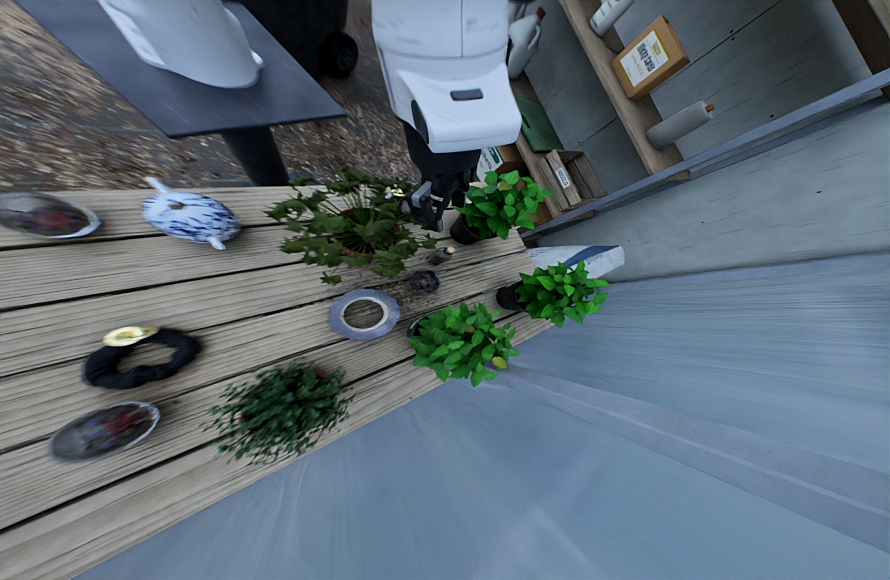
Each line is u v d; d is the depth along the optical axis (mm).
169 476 301
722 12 814
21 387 269
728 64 844
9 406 263
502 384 663
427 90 143
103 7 381
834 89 712
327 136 1306
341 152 1320
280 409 267
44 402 274
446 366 292
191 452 316
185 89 405
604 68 828
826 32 690
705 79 898
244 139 569
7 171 776
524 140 1207
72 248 311
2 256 285
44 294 292
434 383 483
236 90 441
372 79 1541
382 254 309
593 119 1239
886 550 195
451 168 222
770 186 872
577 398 442
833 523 215
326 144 1292
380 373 442
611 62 860
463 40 128
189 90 407
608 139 1220
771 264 938
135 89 374
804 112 543
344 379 414
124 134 928
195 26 351
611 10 810
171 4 323
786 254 902
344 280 453
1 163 774
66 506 265
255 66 459
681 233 1129
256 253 400
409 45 131
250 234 403
